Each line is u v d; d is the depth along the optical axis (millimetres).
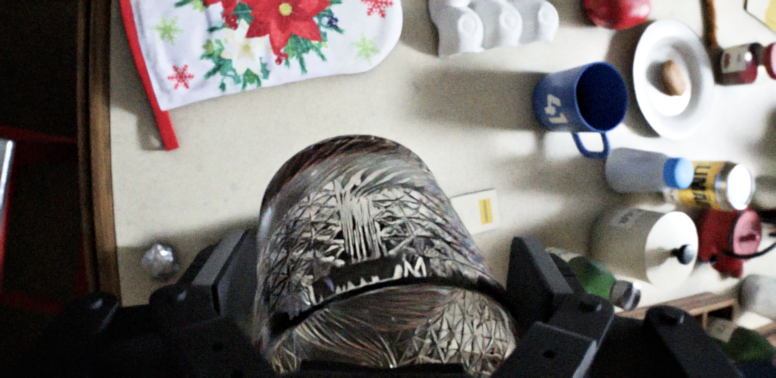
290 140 527
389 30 533
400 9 540
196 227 502
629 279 681
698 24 705
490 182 602
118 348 103
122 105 473
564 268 141
